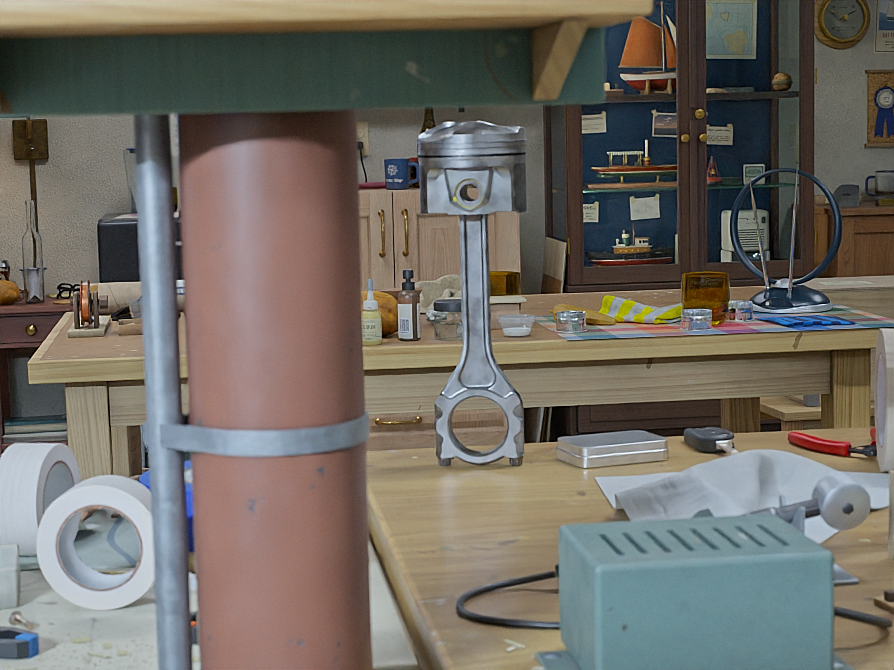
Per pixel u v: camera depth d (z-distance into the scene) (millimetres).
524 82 840
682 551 940
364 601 899
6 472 1318
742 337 2813
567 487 1466
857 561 1200
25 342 5453
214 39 819
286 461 861
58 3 718
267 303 851
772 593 929
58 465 1362
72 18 719
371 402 2810
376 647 1098
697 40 5585
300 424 861
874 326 2850
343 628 884
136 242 5304
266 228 847
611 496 1418
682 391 2876
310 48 825
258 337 853
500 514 1371
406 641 1109
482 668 985
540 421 5669
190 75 819
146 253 878
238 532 868
